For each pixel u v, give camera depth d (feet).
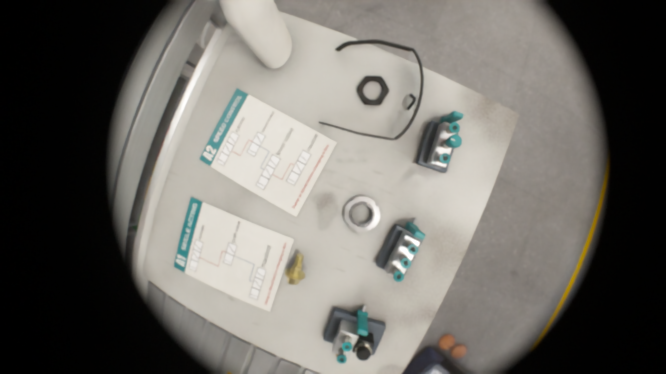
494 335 3.928
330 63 1.195
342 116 1.189
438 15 4.072
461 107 1.190
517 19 4.074
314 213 1.177
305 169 1.176
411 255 1.048
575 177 3.999
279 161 1.177
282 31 1.023
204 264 1.164
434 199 1.179
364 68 1.195
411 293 1.167
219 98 1.192
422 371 3.448
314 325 1.163
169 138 1.384
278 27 0.970
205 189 1.180
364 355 0.978
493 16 4.074
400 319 1.164
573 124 4.024
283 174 1.175
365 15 4.071
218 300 1.165
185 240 1.167
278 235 1.168
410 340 1.160
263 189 1.174
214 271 1.163
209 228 1.169
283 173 1.175
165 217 1.176
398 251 1.049
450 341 3.884
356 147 1.185
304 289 1.168
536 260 3.962
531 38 4.065
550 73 4.048
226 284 1.161
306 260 1.171
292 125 1.181
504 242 3.972
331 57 1.196
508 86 4.040
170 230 1.175
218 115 1.189
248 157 1.177
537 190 3.994
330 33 1.199
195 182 1.181
